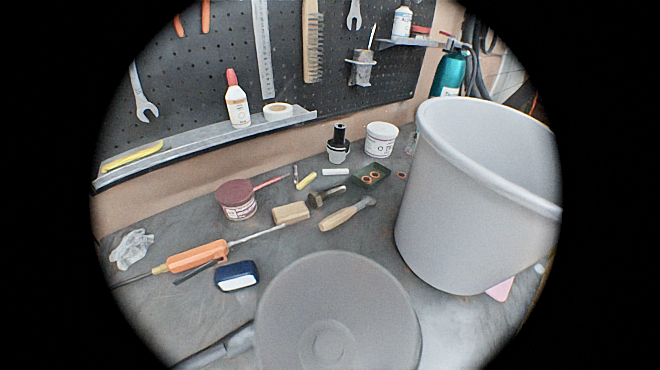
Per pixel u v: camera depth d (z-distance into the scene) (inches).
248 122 15.21
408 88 27.43
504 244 7.71
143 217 16.97
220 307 11.77
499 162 14.06
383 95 25.38
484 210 7.44
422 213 10.73
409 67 24.97
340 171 21.44
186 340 10.19
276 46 14.89
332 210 17.96
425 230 10.91
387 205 18.68
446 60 20.07
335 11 15.57
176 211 17.07
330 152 22.01
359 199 19.10
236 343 9.82
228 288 12.14
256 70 15.18
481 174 6.60
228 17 11.82
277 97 17.60
